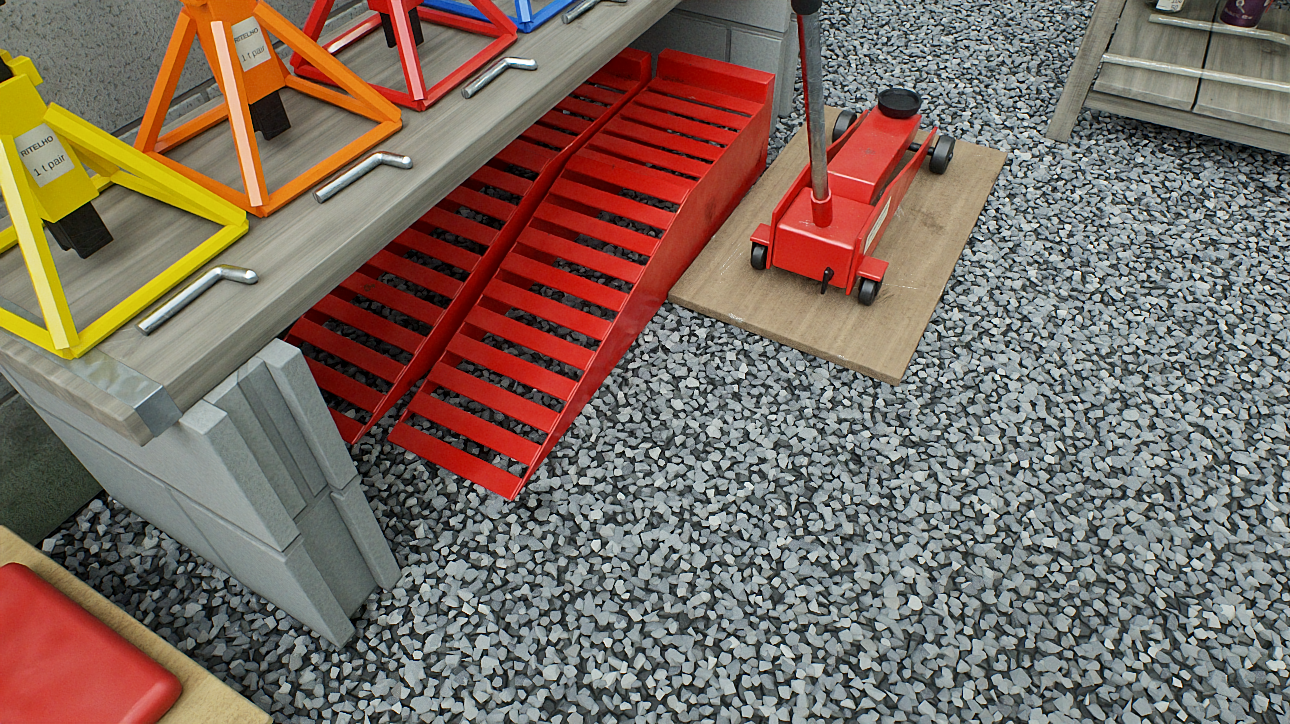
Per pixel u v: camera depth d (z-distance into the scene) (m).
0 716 0.729
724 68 1.371
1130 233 1.350
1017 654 0.881
